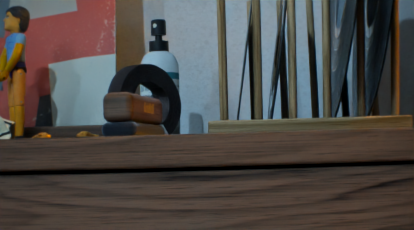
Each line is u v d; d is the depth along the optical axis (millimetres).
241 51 1323
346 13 990
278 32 1074
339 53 1019
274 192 837
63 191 840
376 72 974
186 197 838
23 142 838
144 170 1258
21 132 1108
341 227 835
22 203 840
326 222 835
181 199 838
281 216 836
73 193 839
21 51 1098
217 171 839
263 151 834
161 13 1327
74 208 839
